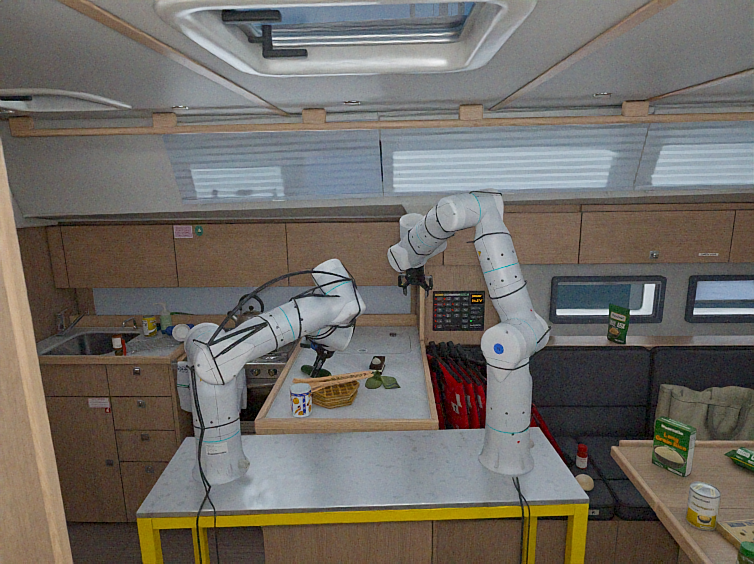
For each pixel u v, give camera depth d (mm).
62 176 2291
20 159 2253
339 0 689
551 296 2855
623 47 1031
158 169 2246
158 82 1330
